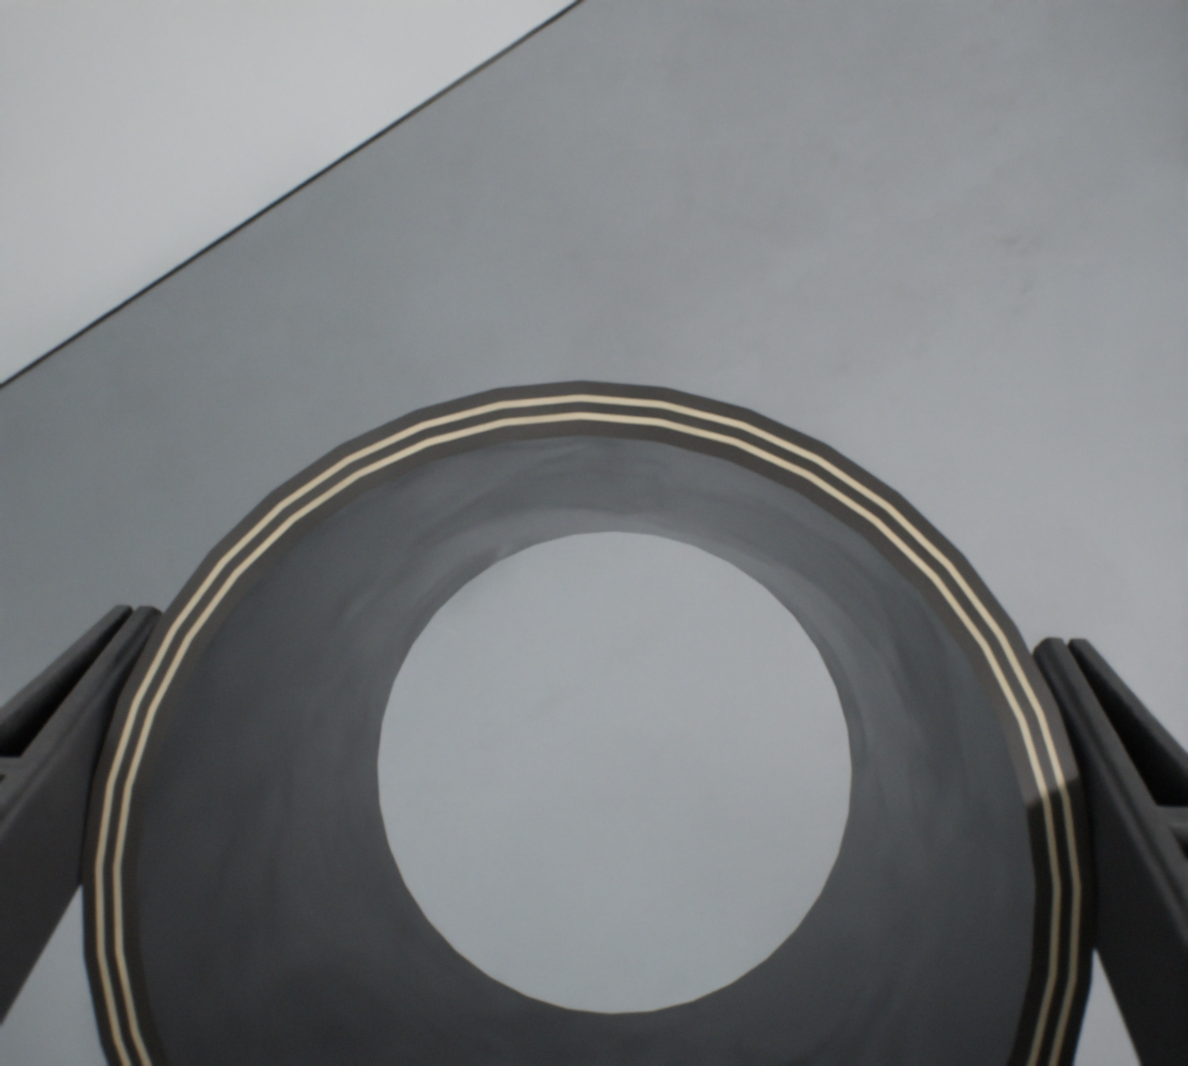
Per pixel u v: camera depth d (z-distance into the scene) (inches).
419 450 3.48
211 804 3.93
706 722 12.68
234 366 13.26
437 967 5.80
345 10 10.77
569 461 3.92
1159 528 12.39
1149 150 12.56
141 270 12.95
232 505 13.20
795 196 12.84
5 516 13.41
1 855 3.00
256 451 13.20
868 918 5.08
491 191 13.11
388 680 6.23
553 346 12.98
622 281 12.95
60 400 13.41
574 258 13.00
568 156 13.06
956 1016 3.66
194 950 3.70
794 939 6.00
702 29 12.99
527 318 13.02
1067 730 3.48
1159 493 12.40
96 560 13.30
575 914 12.71
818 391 12.73
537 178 13.07
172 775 3.57
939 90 12.76
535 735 12.82
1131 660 12.36
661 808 12.68
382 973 5.21
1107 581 12.41
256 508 3.49
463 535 5.05
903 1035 4.01
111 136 10.46
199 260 13.35
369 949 5.24
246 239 13.31
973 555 12.53
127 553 13.27
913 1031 3.95
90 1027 13.09
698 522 5.21
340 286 13.20
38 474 13.40
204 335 13.31
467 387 13.04
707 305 12.87
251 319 13.27
